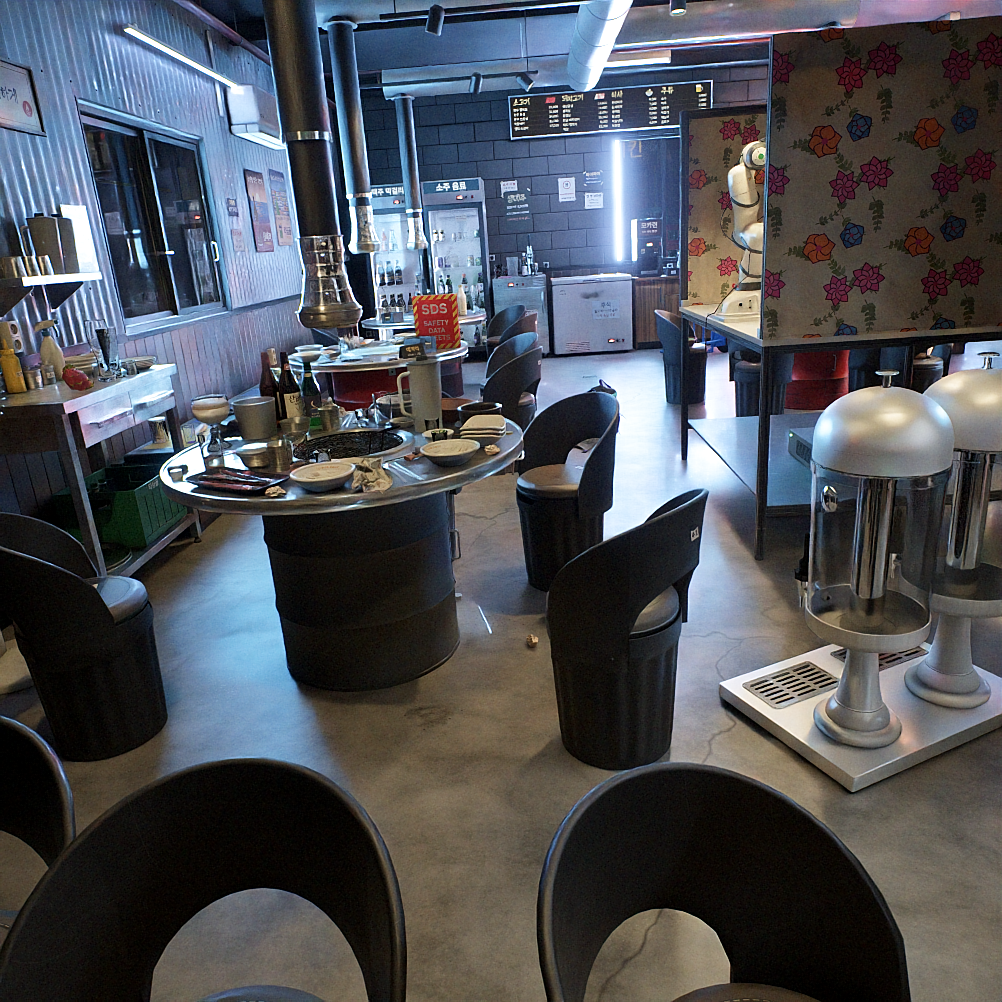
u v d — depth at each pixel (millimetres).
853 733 1895
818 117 2578
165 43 4619
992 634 2446
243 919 1584
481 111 8590
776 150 2610
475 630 2708
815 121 2583
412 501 2289
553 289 8593
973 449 1769
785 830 899
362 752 2089
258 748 2138
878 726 1897
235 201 5574
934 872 1578
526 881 1629
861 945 881
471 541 3527
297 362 4477
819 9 4907
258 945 1521
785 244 2700
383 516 2241
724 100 8481
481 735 2126
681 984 1381
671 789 888
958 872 1573
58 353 3218
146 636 2160
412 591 2353
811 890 904
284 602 2397
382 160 8781
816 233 2691
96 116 3918
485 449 2225
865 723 1895
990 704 2017
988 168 2602
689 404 5986
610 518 3690
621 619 1749
